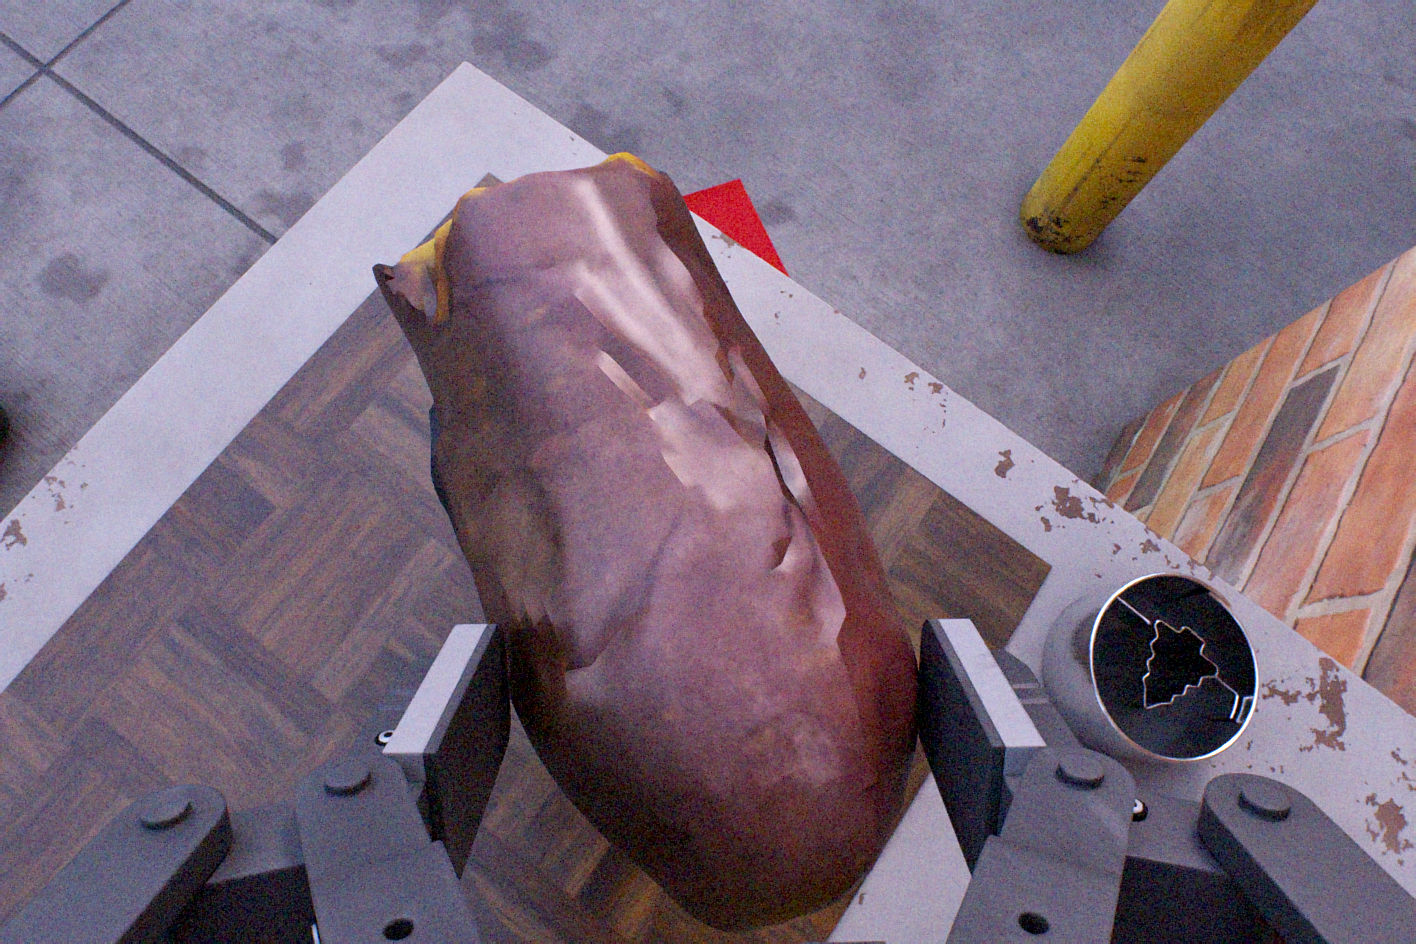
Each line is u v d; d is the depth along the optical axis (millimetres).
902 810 239
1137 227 1250
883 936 230
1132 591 259
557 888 227
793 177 1230
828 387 275
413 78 1234
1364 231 1283
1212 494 767
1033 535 266
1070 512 269
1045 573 261
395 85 1228
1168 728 252
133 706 232
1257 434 759
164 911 84
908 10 1336
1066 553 265
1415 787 251
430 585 247
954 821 124
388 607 245
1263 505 668
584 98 1244
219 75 1214
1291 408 729
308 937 97
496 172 289
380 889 78
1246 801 92
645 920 226
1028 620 258
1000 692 119
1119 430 1154
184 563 244
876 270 1196
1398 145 1339
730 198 1212
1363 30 1407
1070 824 92
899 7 1336
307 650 240
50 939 77
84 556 243
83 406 1061
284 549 247
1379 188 1310
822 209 1218
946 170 1253
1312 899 80
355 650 241
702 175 1220
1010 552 263
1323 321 777
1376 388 619
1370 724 256
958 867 236
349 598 245
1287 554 593
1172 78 900
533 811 232
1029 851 81
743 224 1201
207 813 95
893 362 279
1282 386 773
